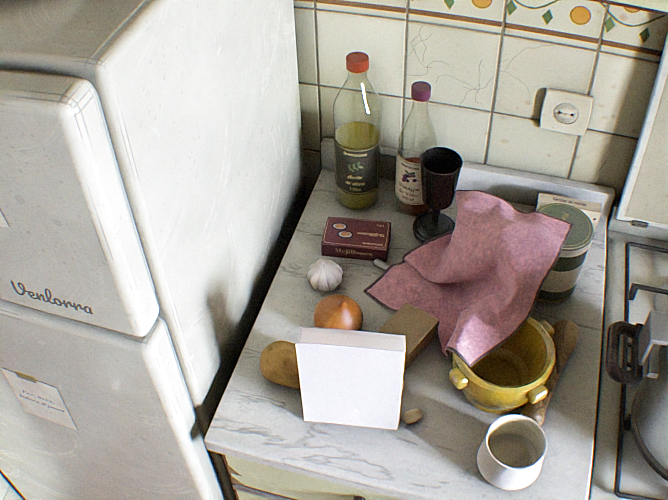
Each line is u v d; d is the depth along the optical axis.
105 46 0.651
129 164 0.717
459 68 1.157
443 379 1.051
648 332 0.836
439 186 1.132
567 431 0.981
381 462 0.964
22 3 0.726
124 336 0.854
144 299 0.802
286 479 1.070
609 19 1.014
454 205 1.295
